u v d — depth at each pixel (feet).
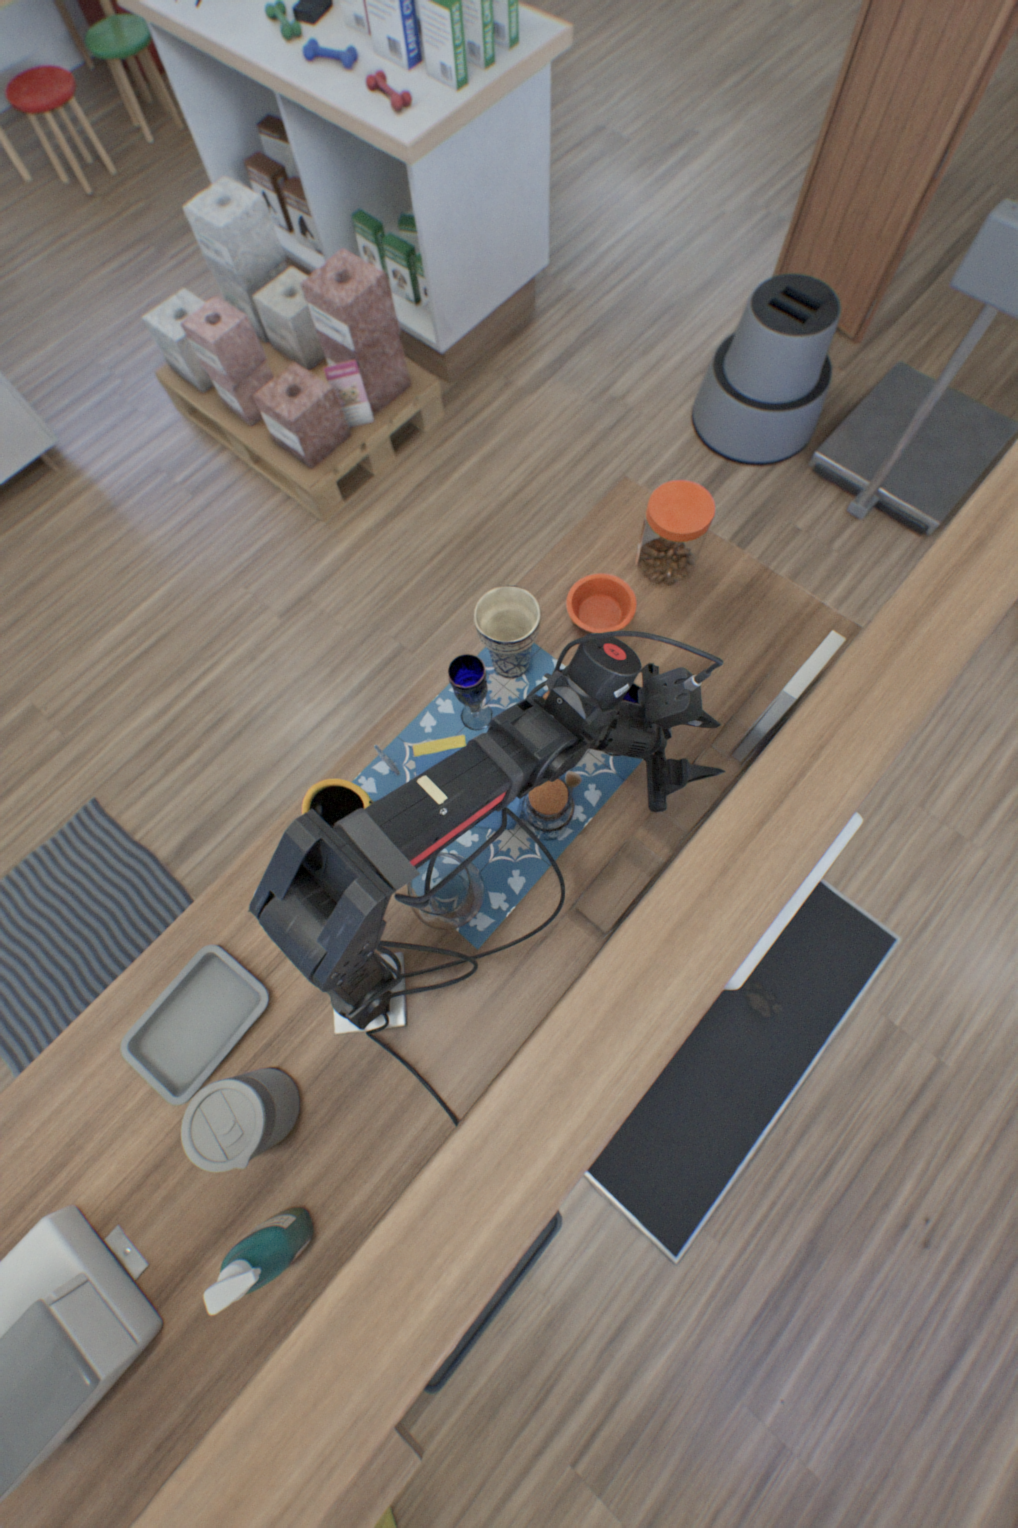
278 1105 2.403
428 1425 4.632
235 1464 1.285
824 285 6.235
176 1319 2.419
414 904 1.676
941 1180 4.987
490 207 6.460
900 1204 4.947
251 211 6.411
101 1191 2.563
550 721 1.945
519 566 6.904
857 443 6.924
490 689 3.188
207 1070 2.622
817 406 6.740
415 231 7.001
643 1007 1.524
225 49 5.832
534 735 1.908
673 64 9.586
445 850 2.940
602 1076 1.481
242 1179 2.558
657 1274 4.865
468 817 1.696
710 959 1.553
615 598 3.298
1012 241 4.407
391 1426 1.296
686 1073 5.116
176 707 6.527
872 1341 4.688
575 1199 5.039
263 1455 1.287
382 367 6.661
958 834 5.824
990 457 6.801
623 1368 4.693
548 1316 4.808
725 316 7.939
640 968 1.552
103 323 8.313
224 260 6.661
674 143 9.013
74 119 9.718
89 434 7.725
